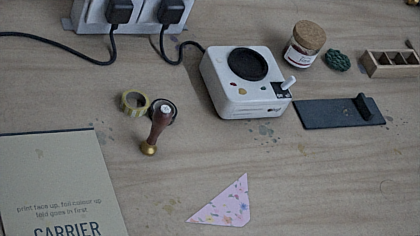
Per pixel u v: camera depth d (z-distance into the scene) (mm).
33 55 1142
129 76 1181
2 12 1178
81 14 1170
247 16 1376
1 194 964
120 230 991
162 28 1215
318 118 1256
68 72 1144
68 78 1136
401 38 1499
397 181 1232
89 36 1208
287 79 1190
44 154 1027
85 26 1191
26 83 1102
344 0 1516
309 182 1165
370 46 1445
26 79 1107
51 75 1128
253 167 1146
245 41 1329
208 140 1151
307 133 1233
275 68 1231
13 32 1150
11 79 1098
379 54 1402
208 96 1211
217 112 1182
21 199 970
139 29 1238
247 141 1176
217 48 1215
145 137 1113
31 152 1022
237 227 1064
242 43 1323
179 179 1084
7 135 1027
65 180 1012
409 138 1311
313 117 1253
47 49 1159
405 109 1359
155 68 1211
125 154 1080
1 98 1069
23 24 1176
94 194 1013
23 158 1011
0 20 1165
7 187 974
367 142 1268
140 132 1116
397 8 1565
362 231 1137
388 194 1206
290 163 1177
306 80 1317
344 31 1448
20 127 1048
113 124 1108
